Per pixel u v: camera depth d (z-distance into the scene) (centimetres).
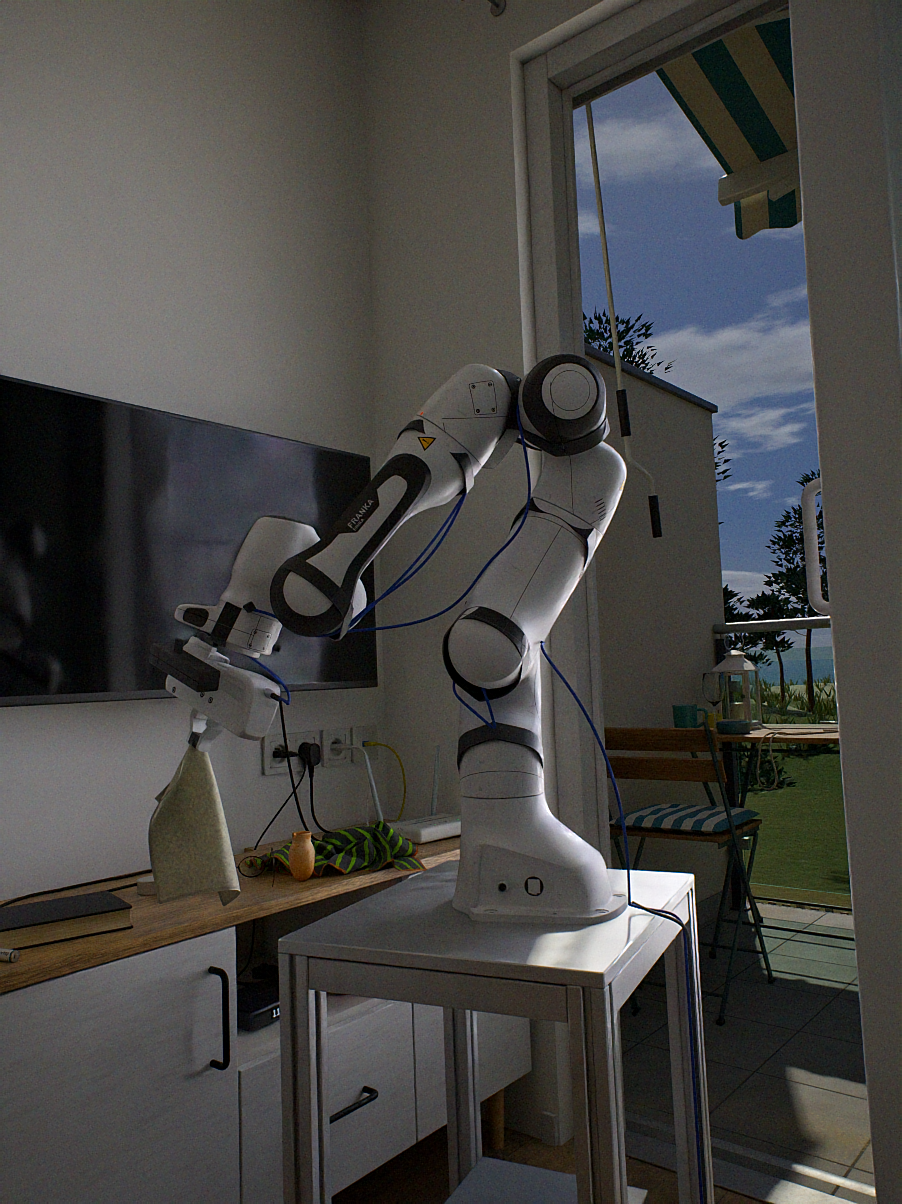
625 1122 193.9
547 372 113.1
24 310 162.8
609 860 197.6
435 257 219.4
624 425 243.7
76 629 152.8
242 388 198.6
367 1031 157.0
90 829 164.4
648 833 273.0
